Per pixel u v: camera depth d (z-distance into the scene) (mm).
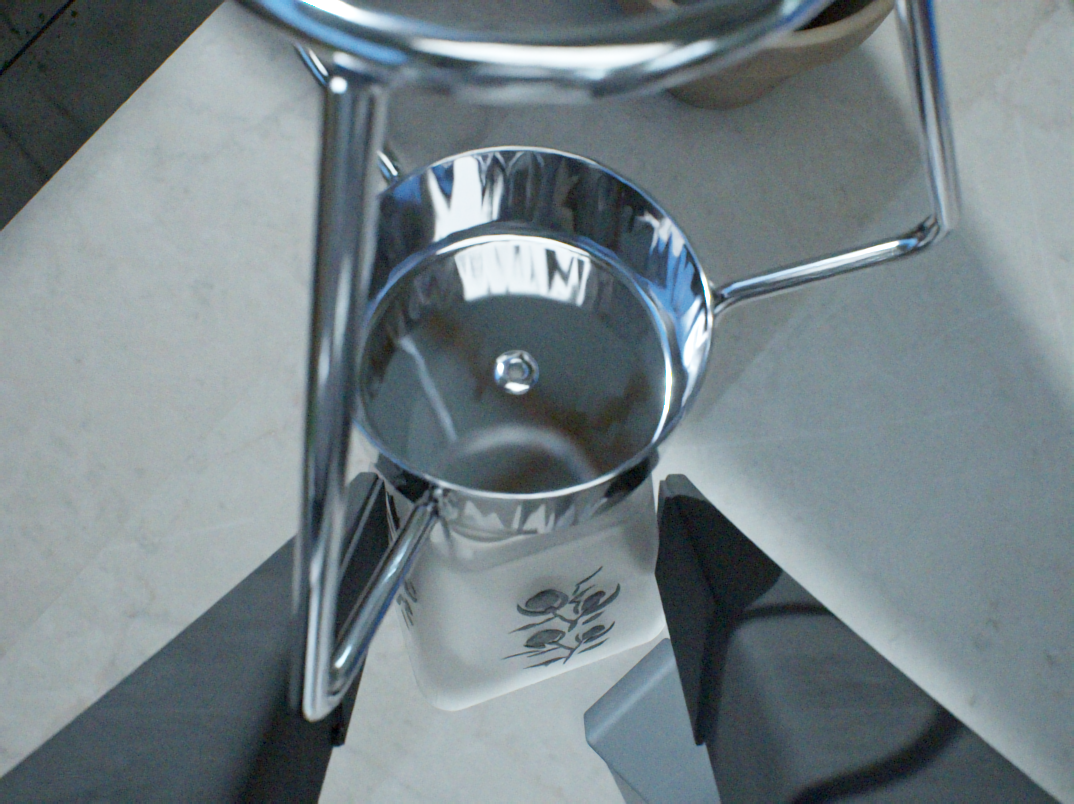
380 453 89
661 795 332
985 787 78
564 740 364
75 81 1228
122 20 1237
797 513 372
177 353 389
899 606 367
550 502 88
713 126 394
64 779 77
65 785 76
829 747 83
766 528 372
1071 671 361
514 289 113
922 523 370
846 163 390
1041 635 364
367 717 367
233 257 394
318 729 107
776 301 383
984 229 385
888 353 379
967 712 361
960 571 368
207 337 390
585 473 104
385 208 100
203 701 89
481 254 115
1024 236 384
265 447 382
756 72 311
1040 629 364
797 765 82
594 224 110
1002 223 385
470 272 114
